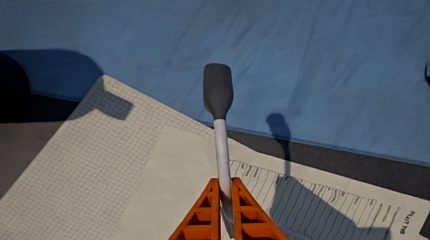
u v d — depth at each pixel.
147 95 0.361
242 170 0.365
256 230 0.157
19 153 0.362
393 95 0.366
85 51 0.359
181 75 0.361
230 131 0.365
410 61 0.365
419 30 0.364
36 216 0.364
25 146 0.362
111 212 0.365
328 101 0.365
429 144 0.368
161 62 0.360
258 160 0.365
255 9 0.360
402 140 0.368
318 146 0.367
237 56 0.362
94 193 0.364
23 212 0.364
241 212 0.167
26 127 0.361
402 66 0.365
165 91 0.361
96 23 0.358
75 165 0.363
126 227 0.365
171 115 0.362
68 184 0.363
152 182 0.364
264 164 0.365
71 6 0.357
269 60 0.362
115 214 0.365
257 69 0.362
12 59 0.346
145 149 0.363
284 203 0.367
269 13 0.361
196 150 0.364
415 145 0.368
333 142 0.366
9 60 0.334
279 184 0.366
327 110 0.365
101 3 0.357
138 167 0.364
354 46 0.363
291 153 0.367
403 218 0.370
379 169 0.369
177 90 0.362
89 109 0.361
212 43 0.361
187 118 0.362
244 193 0.177
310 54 0.363
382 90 0.365
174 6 0.359
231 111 0.363
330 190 0.367
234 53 0.361
